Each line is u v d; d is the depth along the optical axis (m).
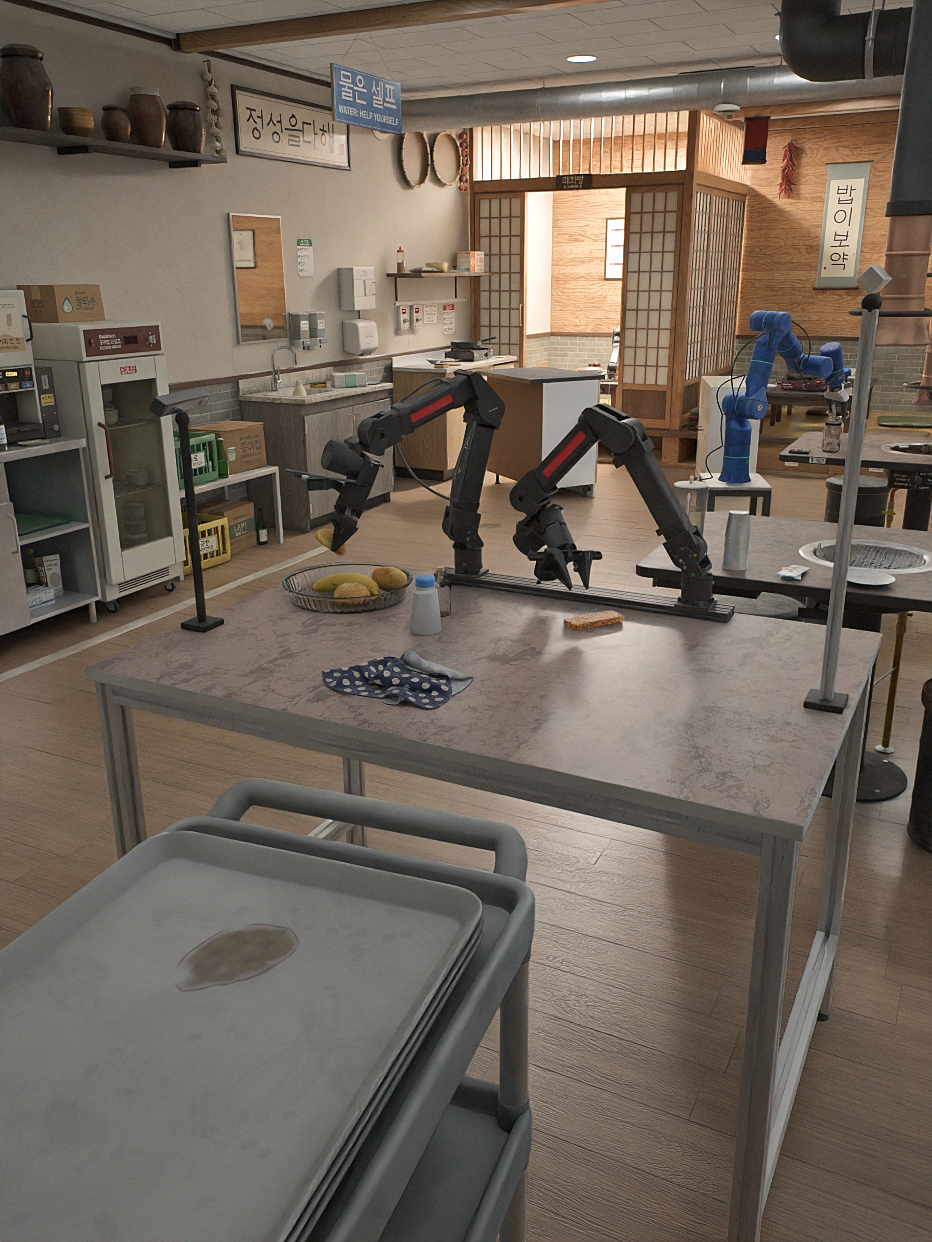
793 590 2.818
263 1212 0.790
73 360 4.500
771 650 1.897
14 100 4.551
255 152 6.171
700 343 8.667
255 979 1.046
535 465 7.181
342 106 4.910
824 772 1.438
